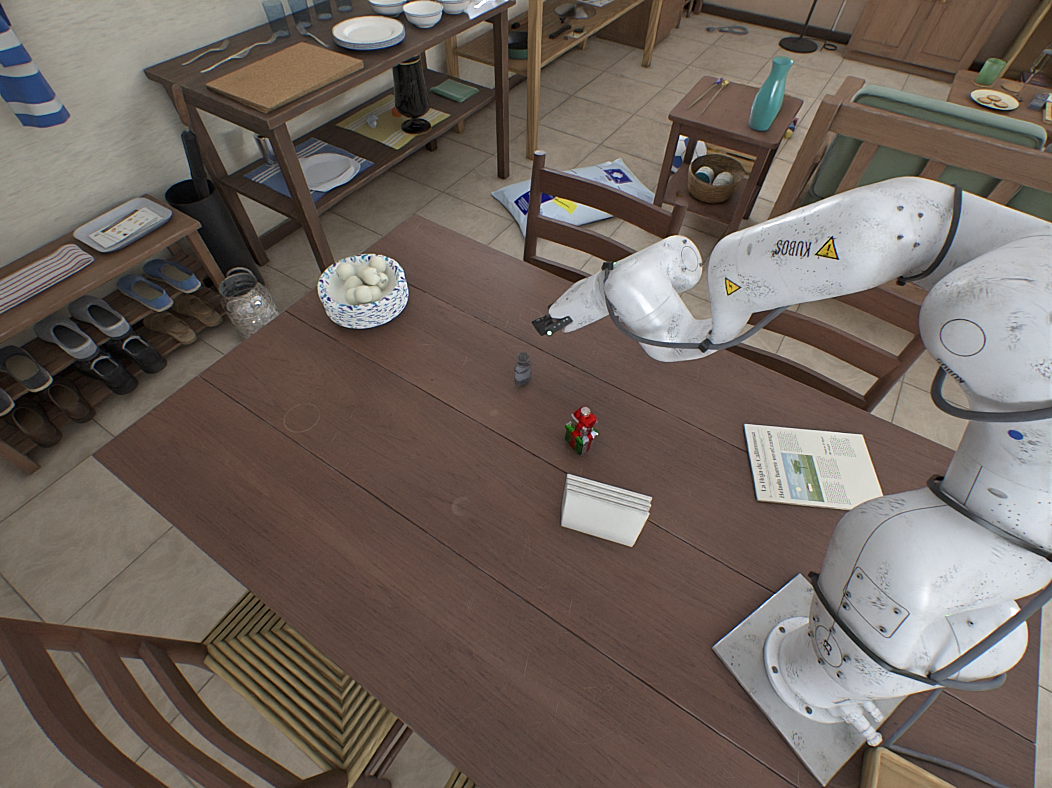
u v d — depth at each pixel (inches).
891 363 41.28
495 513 32.67
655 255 25.26
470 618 28.91
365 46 68.98
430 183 107.27
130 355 71.37
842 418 37.46
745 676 27.05
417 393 38.22
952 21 131.19
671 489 33.86
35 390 62.07
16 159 59.97
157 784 22.00
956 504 14.97
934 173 63.07
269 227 92.26
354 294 39.05
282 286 87.88
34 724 50.16
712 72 141.96
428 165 111.41
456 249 48.31
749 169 110.02
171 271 75.03
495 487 33.75
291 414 36.93
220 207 74.72
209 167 76.12
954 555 14.62
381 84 98.79
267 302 76.21
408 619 28.83
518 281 45.77
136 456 34.71
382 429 36.29
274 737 49.83
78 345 66.16
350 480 34.11
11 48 51.58
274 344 40.89
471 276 46.08
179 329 77.42
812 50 150.71
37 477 65.89
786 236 17.52
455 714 26.16
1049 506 14.03
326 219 99.35
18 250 63.86
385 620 28.78
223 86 61.96
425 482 33.89
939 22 132.59
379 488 33.58
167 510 32.45
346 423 36.55
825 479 34.20
